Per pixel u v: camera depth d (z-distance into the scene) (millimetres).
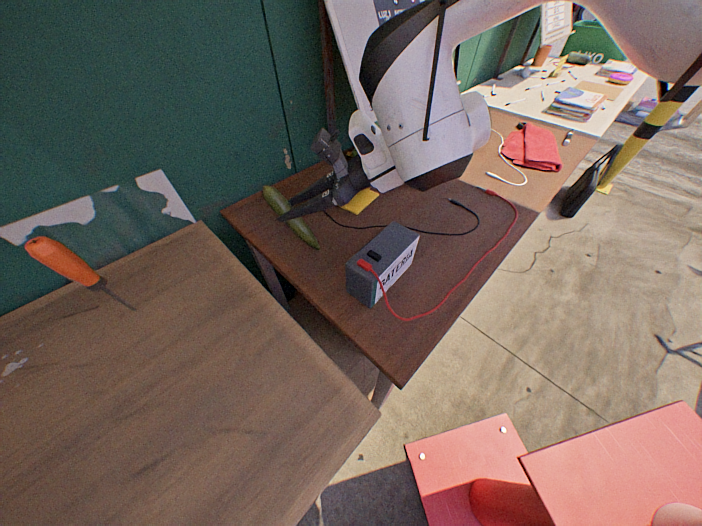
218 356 424
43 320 465
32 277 494
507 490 679
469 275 532
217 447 345
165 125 511
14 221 436
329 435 354
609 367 1142
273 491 317
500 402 1051
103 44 399
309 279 525
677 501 358
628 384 1097
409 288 511
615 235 1685
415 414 1023
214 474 327
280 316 471
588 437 405
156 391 389
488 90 1272
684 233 1698
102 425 361
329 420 365
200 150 582
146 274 533
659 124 1621
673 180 2102
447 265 549
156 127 503
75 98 409
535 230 1714
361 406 377
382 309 481
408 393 1073
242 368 411
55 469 330
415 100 255
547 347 1200
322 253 571
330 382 398
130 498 312
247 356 424
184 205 624
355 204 675
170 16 434
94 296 498
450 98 259
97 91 422
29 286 498
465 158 279
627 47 190
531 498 580
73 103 411
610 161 1575
